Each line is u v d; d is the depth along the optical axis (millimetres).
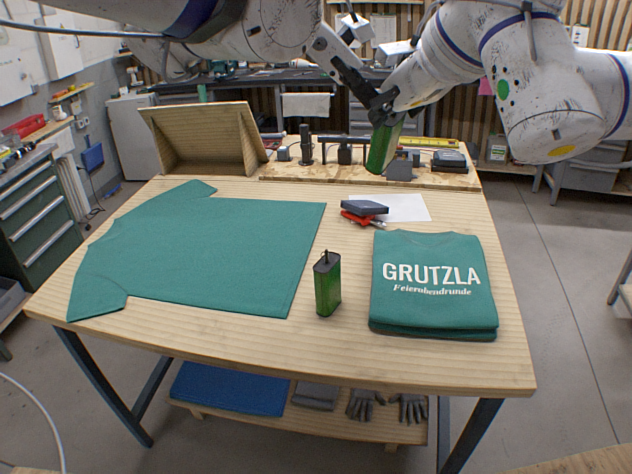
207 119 1307
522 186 3033
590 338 1654
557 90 275
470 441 823
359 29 482
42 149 1878
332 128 3440
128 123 3115
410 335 750
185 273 943
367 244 1016
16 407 1448
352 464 1296
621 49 2412
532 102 290
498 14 307
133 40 379
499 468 1202
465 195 1210
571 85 272
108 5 228
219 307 839
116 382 1623
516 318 759
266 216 1152
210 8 277
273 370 710
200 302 853
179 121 1333
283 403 1410
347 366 698
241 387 1463
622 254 2181
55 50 2305
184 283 911
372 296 797
